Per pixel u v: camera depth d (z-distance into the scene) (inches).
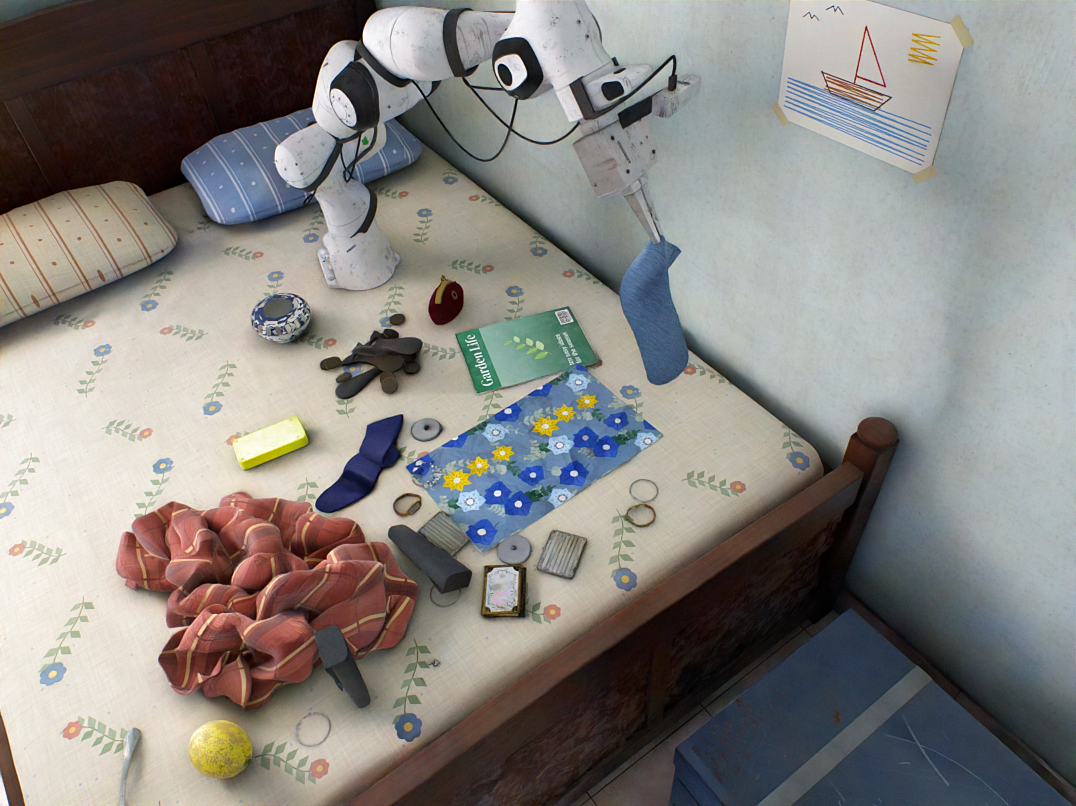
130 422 67.87
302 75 95.82
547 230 87.27
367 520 59.39
